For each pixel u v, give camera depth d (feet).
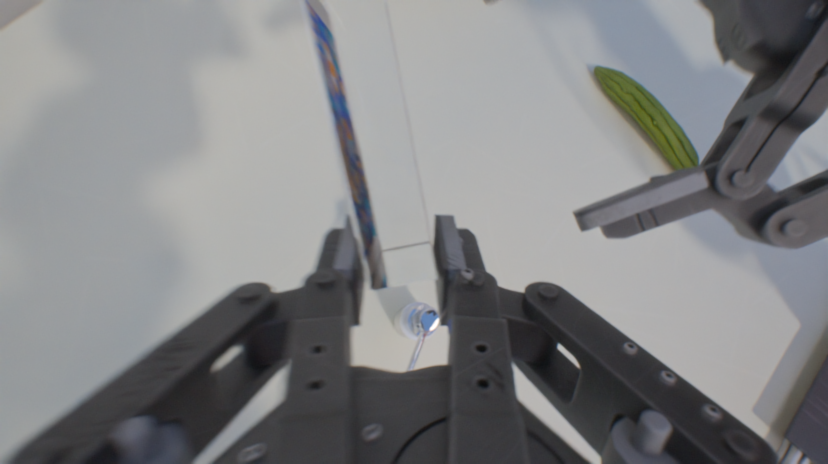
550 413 1.569
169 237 1.531
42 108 1.570
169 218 1.544
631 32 1.973
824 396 1.624
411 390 0.275
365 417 0.257
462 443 0.213
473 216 1.691
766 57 0.389
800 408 1.609
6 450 1.337
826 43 0.351
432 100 1.774
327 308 0.339
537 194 1.745
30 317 1.423
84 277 1.469
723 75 1.988
